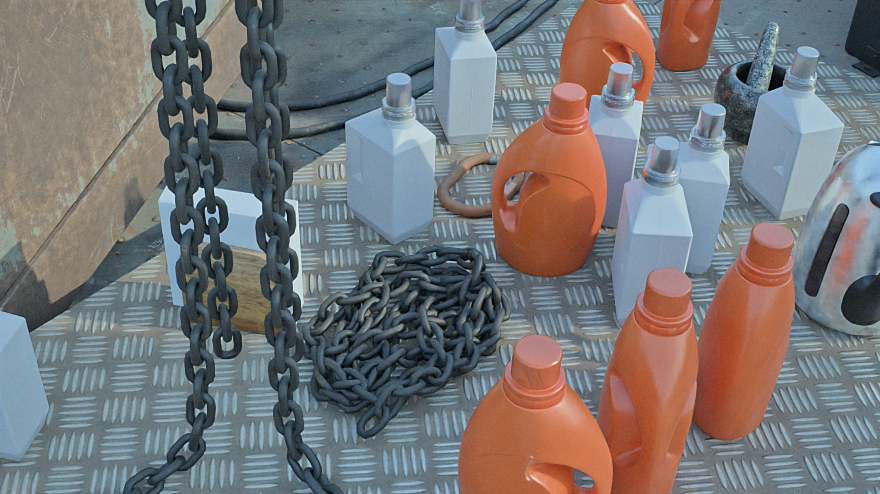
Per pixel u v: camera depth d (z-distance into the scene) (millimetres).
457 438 1286
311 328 1402
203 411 1307
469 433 1081
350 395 1296
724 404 1238
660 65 2031
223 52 1710
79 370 1355
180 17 988
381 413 1259
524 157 1435
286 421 1299
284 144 2017
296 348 1240
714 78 1999
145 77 1575
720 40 2121
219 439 1273
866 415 1335
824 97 1957
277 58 1013
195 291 1103
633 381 1118
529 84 1959
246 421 1297
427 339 1420
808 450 1287
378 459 1257
